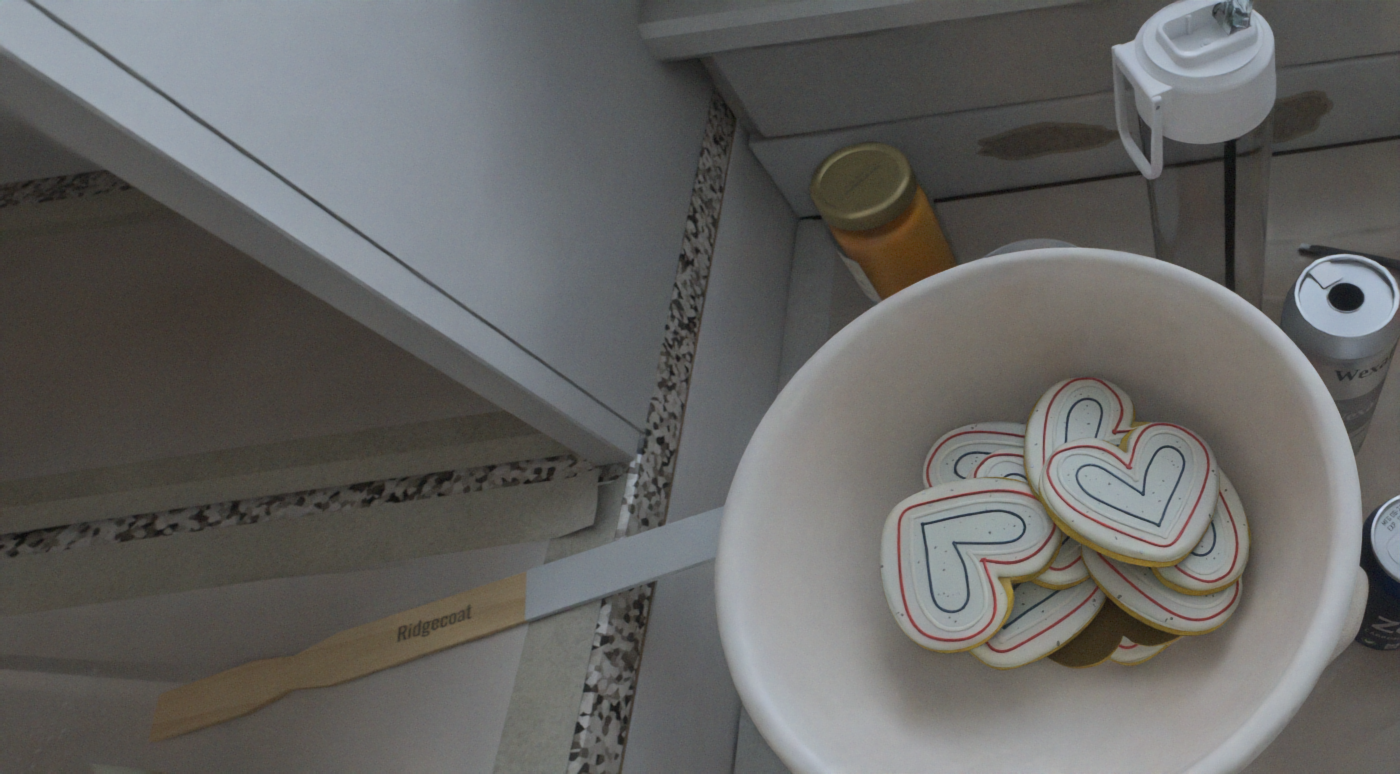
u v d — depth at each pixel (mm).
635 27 481
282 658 386
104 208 538
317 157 283
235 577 410
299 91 280
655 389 455
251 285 500
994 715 383
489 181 357
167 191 250
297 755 368
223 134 255
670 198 493
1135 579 378
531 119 387
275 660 386
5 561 422
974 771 347
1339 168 658
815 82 562
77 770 371
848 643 371
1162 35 380
